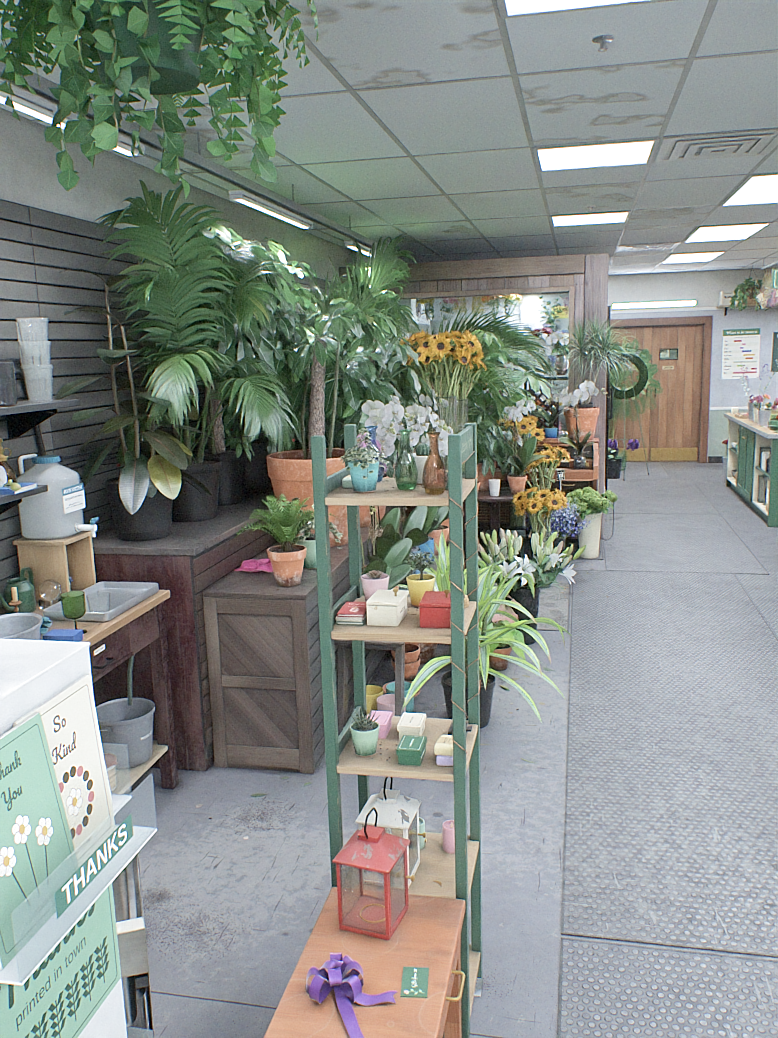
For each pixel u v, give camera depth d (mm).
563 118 3855
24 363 3556
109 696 3901
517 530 7258
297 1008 1786
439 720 2394
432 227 7217
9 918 663
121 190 4331
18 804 690
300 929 2797
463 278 7992
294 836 3335
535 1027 2366
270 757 3846
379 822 2197
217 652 3802
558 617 5890
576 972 2561
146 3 1601
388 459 4962
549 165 4814
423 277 8064
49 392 3726
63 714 768
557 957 2633
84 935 813
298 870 3115
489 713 4244
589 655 5155
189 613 3740
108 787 830
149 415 3792
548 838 3269
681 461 13219
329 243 7922
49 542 3421
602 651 5216
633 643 5337
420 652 5074
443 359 5632
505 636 4845
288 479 4424
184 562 3699
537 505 6402
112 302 3839
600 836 3262
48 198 3738
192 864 3172
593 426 7783
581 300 7836
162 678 3627
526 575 4526
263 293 3996
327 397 4762
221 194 5435
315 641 3853
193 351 3800
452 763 2123
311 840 3304
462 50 2931
